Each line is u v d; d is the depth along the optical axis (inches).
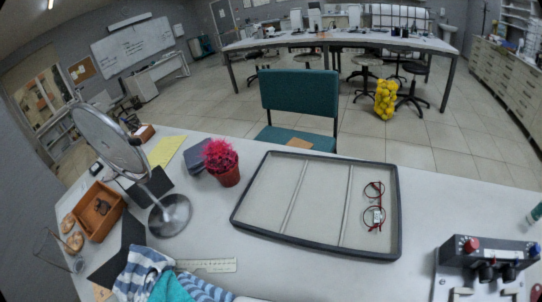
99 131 9.23
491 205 9.74
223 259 12.79
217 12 234.48
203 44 256.95
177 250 13.83
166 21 206.66
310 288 10.32
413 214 12.28
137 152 10.11
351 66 122.70
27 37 58.80
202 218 16.13
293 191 16.49
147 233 15.45
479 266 6.28
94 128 9.12
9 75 56.51
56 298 21.31
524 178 29.15
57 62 101.56
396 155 54.24
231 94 117.19
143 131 28.99
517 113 44.77
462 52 128.12
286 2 191.34
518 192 8.86
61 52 102.91
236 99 109.13
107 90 164.34
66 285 25.70
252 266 12.19
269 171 18.89
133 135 28.79
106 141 10.05
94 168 25.96
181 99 133.72
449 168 44.62
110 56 155.73
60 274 24.96
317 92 33.13
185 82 173.25
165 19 204.15
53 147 115.38
